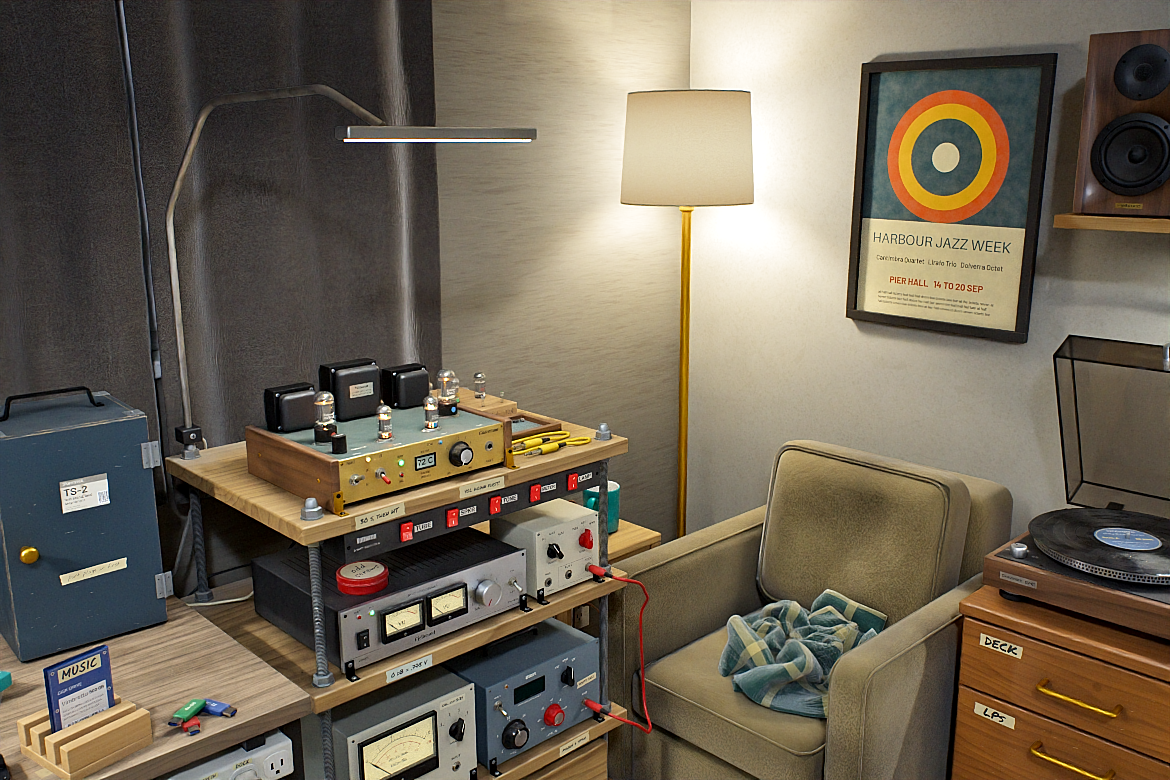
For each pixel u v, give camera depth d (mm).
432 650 1510
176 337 1587
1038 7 1911
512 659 1714
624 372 2531
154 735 1185
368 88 1838
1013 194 1992
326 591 1482
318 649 1402
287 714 1252
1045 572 1644
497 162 2161
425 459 1470
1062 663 1599
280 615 1553
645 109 2198
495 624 1590
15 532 1312
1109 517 1797
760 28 2355
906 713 1698
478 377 1872
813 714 1792
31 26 1500
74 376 1622
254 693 1275
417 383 1643
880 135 2174
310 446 1440
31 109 1526
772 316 2459
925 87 2086
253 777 1211
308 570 1556
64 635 1372
